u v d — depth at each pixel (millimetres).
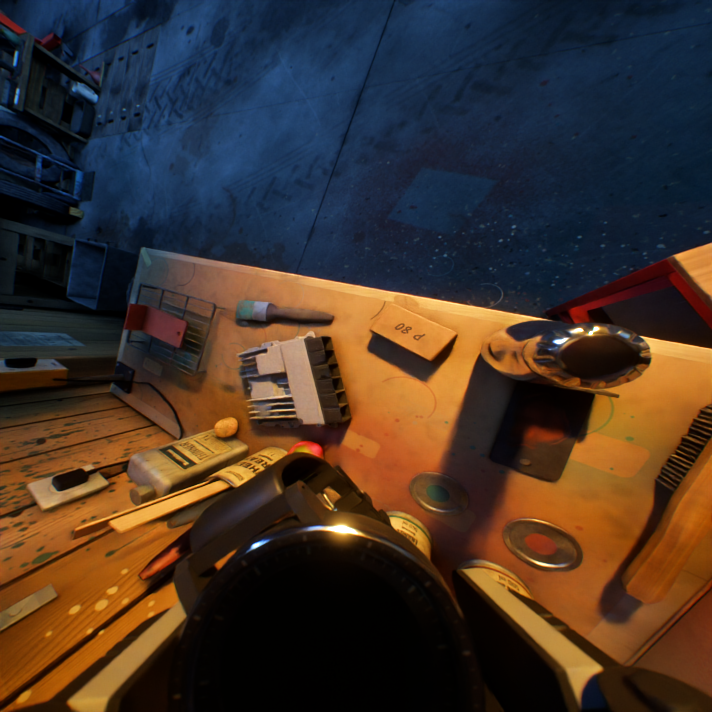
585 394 288
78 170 2631
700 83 801
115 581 341
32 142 3313
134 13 2187
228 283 546
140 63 2170
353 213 1337
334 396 390
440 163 1143
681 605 263
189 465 435
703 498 228
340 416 387
